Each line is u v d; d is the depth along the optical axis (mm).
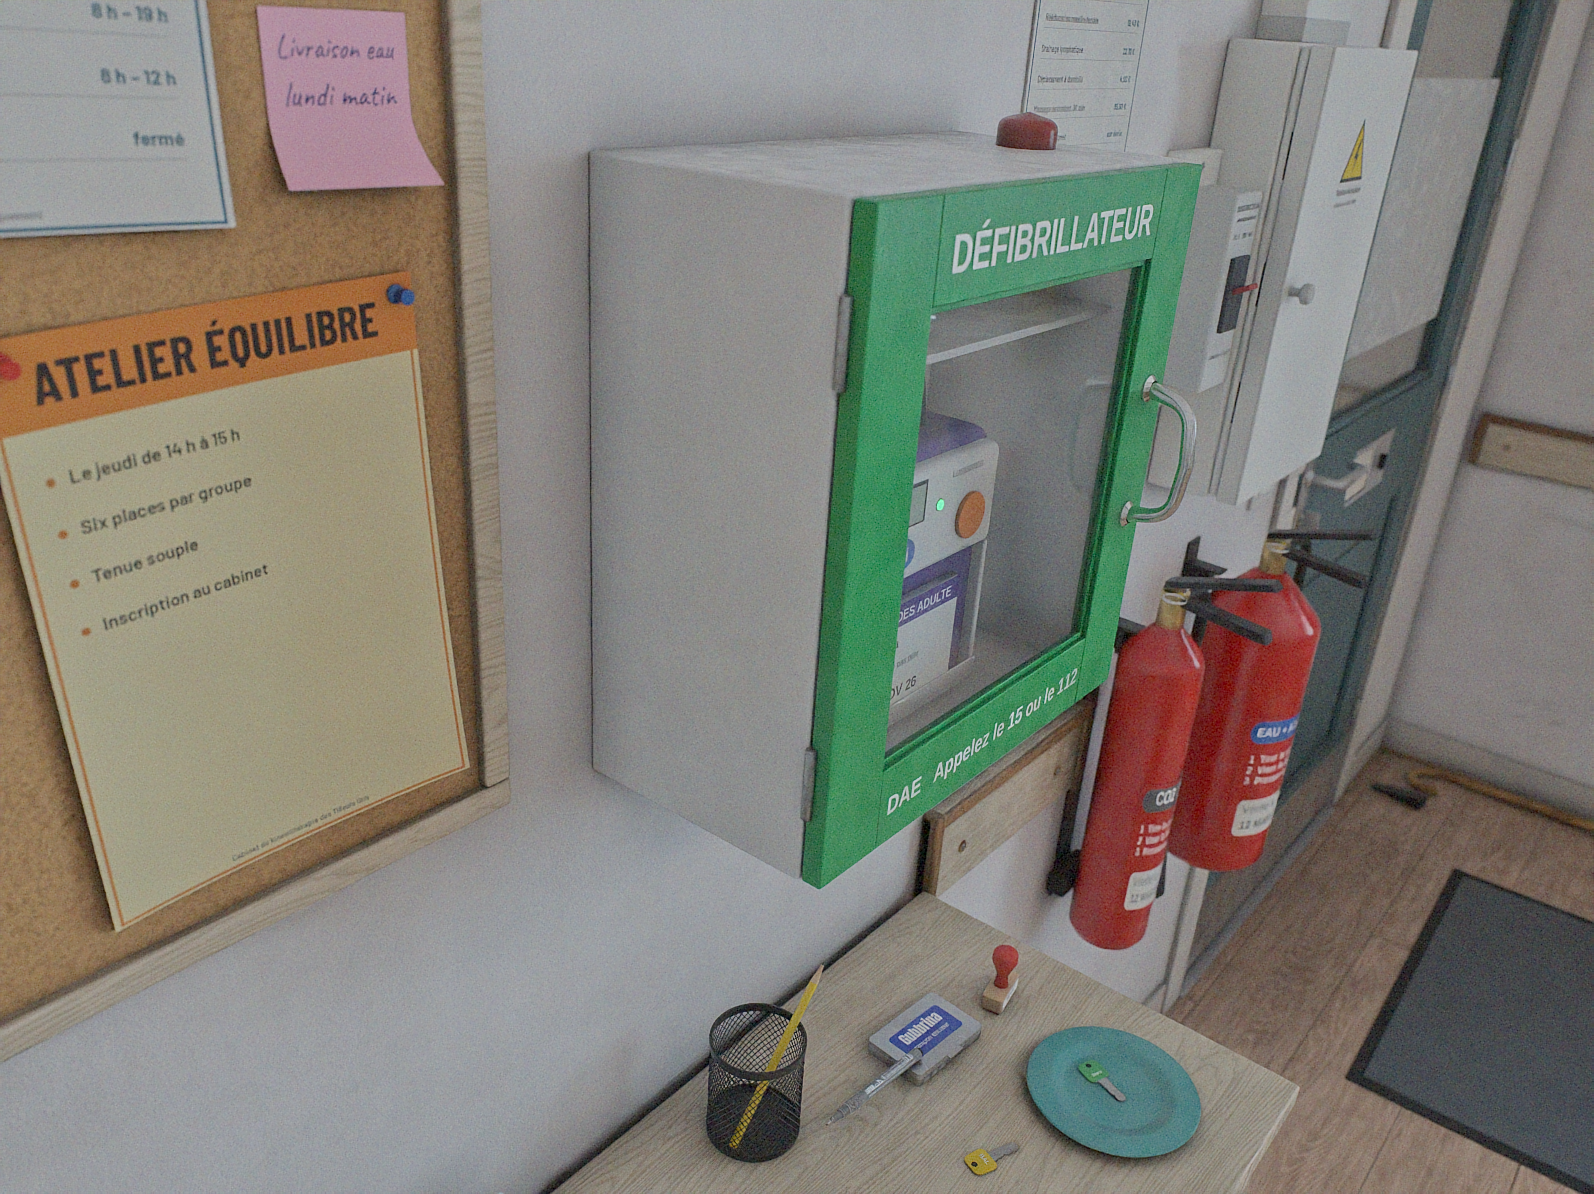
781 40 842
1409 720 3394
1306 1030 2453
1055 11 1084
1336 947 2684
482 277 694
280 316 618
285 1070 784
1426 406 2671
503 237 718
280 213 603
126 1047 691
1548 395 2971
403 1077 869
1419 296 2418
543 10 693
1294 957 2646
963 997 1255
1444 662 3294
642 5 744
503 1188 997
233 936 701
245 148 581
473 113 658
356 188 629
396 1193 900
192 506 612
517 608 816
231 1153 771
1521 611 3143
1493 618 3188
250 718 671
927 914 1368
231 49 562
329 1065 812
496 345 738
